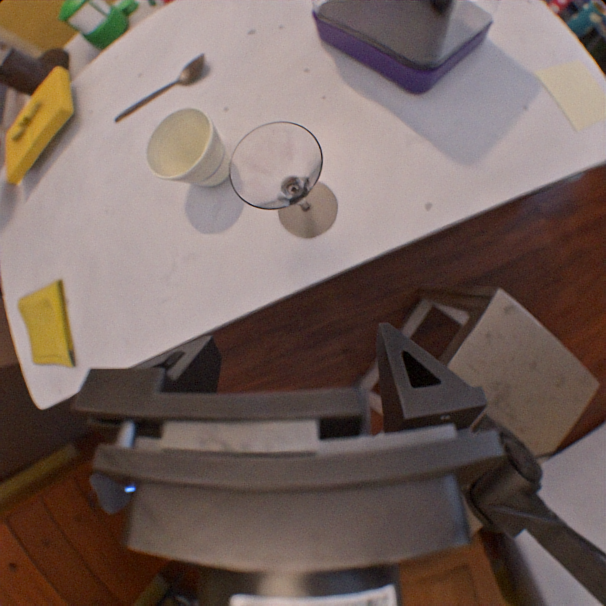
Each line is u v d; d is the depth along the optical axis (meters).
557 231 0.862
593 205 0.808
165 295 0.357
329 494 0.056
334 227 0.310
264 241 0.326
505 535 0.770
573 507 0.589
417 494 0.054
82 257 0.386
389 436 0.069
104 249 0.375
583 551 0.149
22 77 0.299
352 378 1.064
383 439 0.069
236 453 0.065
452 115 0.273
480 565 0.636
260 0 0.301
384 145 0.292
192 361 0.102
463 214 0.282
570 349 0.880
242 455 0.066
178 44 0.331
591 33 0.639
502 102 0.256
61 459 1.309
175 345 0.360
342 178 0.304
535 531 0.205
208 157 0.250
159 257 0.355
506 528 0.226
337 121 0.300
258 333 1.120
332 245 0.312
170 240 0.350
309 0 0.288
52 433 0.852
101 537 0.951
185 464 0.060
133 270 0.365
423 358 0.107
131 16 0.391
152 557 1.130
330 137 0.303
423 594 0.634
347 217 0.307
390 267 1.009
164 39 0.335
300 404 0.070
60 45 1.034
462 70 0.262
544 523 0.202
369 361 1.047
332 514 0.053
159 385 0.077
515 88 0.249
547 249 0.879
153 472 0.058
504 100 0.255
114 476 0.061
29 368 0.445
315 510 0.054
